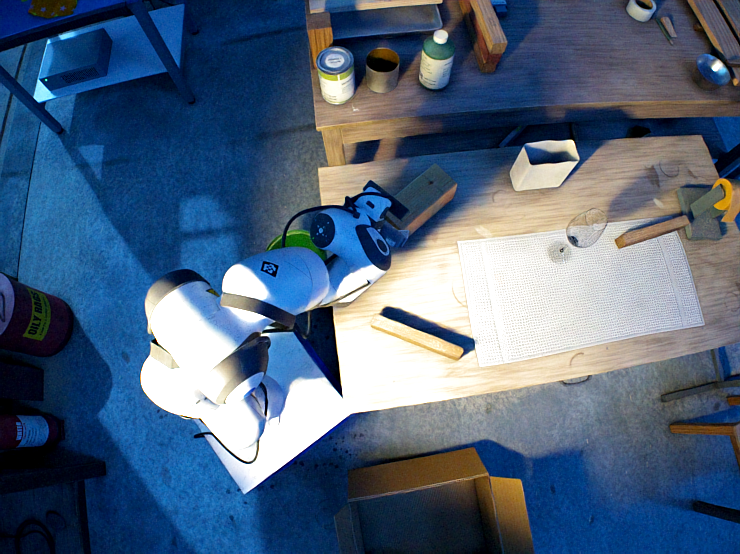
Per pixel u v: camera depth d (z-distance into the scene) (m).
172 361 0.597
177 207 2.056
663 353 1.110
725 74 1.287
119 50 2.058
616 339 1.120
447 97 1.296
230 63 2.297
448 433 1.772
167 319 0.582
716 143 1.909
